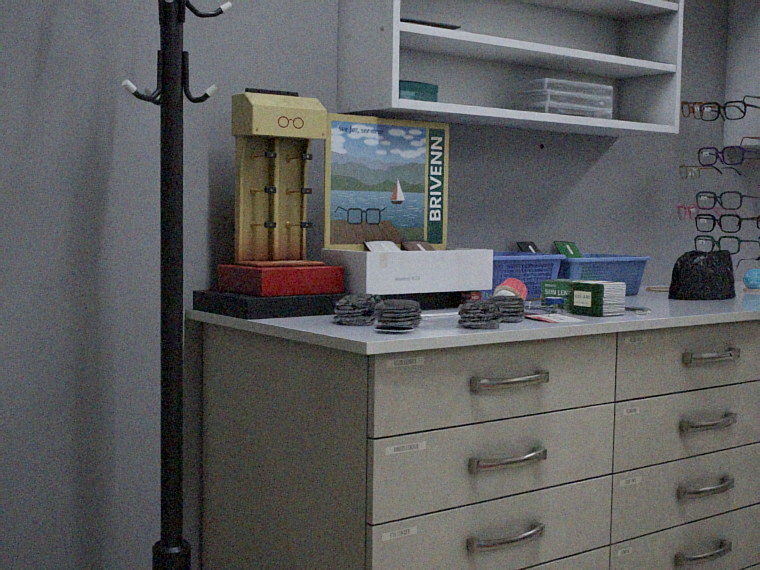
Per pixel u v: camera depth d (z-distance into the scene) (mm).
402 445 1711
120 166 2009
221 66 2126
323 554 1801
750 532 2359
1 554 1921
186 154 2092
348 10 2260
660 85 2757
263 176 2080
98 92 1972
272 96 2025
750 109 3112
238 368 2017
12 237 1892
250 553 2004
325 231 2141
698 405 2204
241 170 2035
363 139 2183
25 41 1882
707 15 3101
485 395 1819
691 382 2183
